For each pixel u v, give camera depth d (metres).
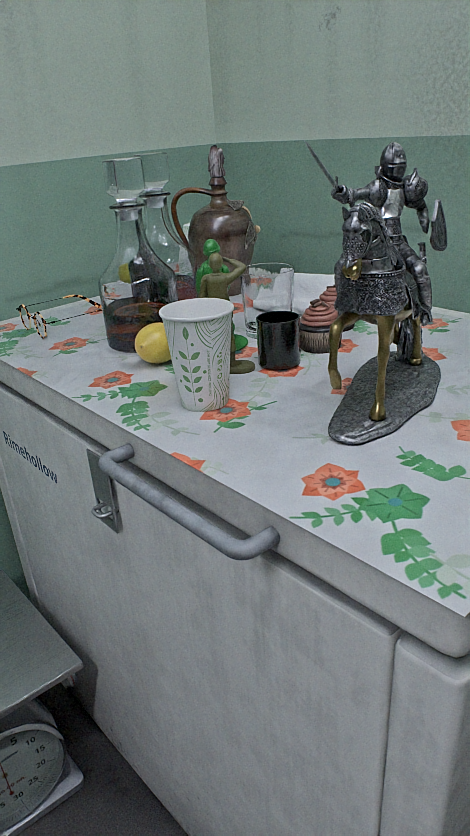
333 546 0.464
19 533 1.186
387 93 1.012
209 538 0.512
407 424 0.618
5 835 1.072
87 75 1.127
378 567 0.427
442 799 0.480
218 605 0.648
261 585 0.569
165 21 1.196
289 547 0.504
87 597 0.988
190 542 0.648
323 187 1.179
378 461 0.557
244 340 0.877
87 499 0.837
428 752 0.466
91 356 0.872
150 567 0.751
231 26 1.212
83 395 0.745
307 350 0.824
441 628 0.404
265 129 1.238
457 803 0.505
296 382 0.735
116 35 1.140
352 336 0.872
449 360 0.766
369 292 0.556
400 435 0.598
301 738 0.610
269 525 0.516
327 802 0.615
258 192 1.313
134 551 0.773
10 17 1.011
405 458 0.558
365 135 1.071
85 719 1.315
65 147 1.140
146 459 0.648
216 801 0.861
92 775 1.195
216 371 0.657
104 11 1.112
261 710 0.656
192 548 0.649
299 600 0.530
